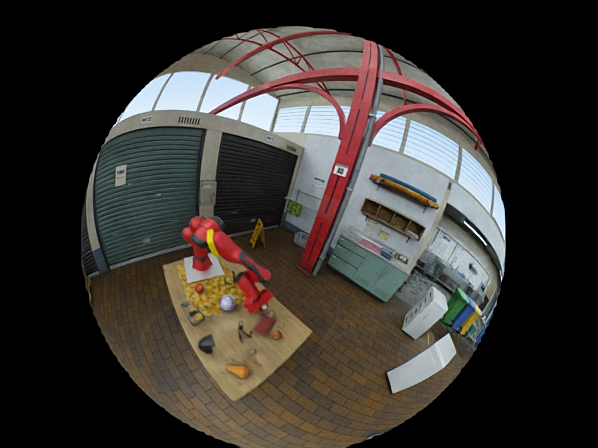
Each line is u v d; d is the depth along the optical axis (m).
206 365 0.485
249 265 0.736
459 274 3.080
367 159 2.452
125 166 0.826
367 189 2.628
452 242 3.400
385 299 2.268
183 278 0.919
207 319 0.731
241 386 0.452
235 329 0.744
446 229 3.538
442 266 3.469
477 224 1.130
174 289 0.804
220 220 0.726
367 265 2.410
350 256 2.599
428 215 1.937
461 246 3.092
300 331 0.854
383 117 1.273
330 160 2.970
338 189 1.939
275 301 1.031
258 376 0.531
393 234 2.482
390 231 2.512
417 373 0.668
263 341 0.730
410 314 1.909
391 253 2.231
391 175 2.240
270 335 0.778
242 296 0.982
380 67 0.762
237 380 0.476
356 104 1.362
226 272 1.140
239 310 0.873
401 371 0.895
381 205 2.465
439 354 0.565
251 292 0.791
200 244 0.644
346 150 1.706
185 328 0.614
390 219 2.457
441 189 1.634
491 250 1.294
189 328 0.627
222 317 0.784
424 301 1.682
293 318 0.936
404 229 2.242
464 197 1.288
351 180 1.827
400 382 0.790
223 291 0.965
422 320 1.503
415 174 1.921
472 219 1.223
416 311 1.742
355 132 1.540
